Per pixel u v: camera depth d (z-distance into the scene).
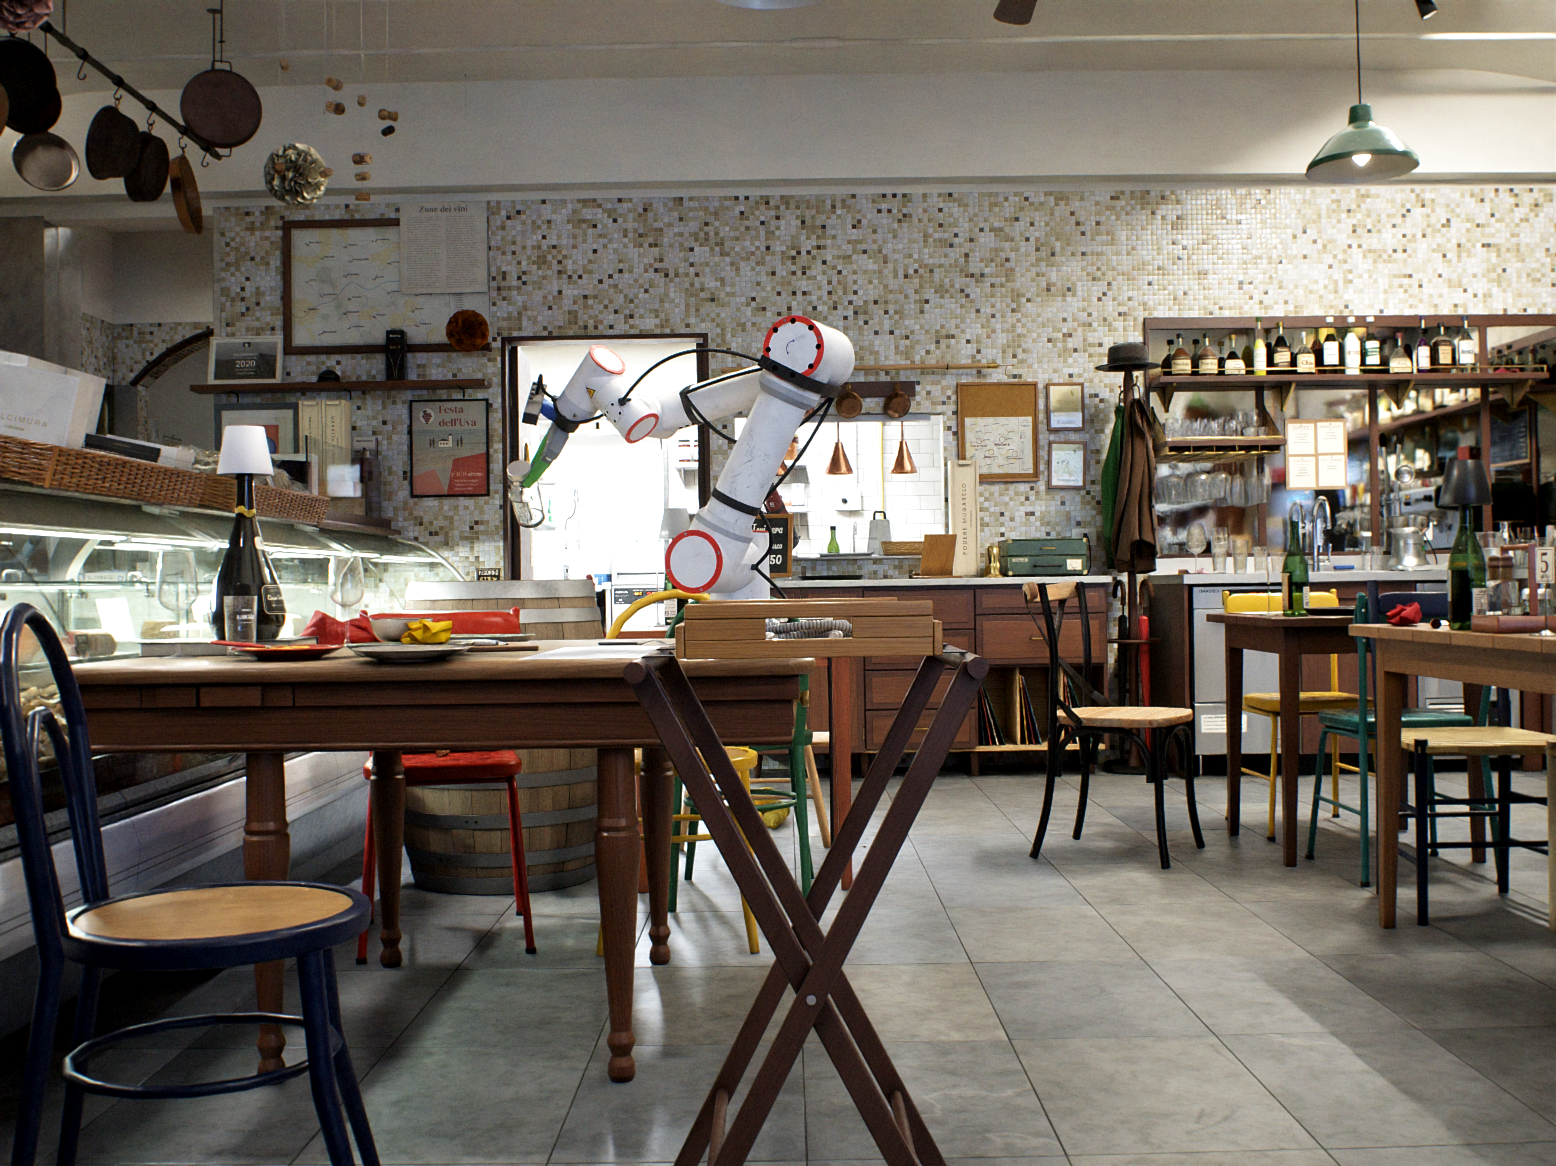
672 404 2.961
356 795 4.727
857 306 7.298
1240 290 7.293
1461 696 6.670
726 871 4.698
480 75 7.093
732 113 7.166
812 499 10.794
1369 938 3.666
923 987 3.310
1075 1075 2.695
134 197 5.540
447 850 4.369
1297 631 4.595
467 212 7.280
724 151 7.165
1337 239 7.294
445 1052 2.887
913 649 1.762
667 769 3.539
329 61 6.853
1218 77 7.160
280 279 7.308
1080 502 7.289
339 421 6.919
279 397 7.305
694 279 7.302
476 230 7.279
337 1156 1.887
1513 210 7.292
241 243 7.310
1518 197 7.292
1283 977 3.325
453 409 7.283
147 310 8.963
